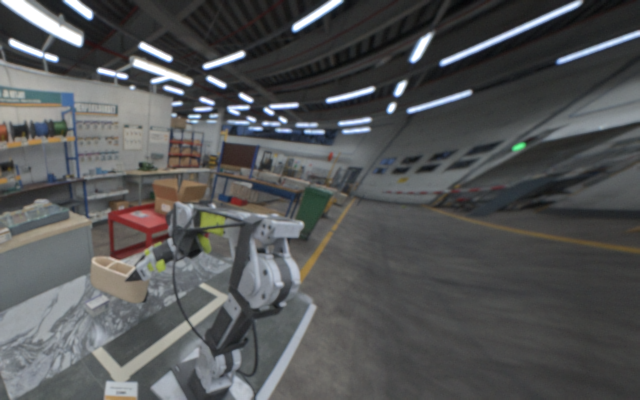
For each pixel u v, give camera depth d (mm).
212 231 355
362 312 2036
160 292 917
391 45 6548
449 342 1680
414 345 1644
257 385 582
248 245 266
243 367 631
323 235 4146
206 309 839
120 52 6182
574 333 1815
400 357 1532
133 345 696
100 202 3926
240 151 3783
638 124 7917
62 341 700
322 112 12611
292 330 753
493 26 6996
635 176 5898
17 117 2229
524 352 1610
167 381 581
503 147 10191
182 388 554
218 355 409
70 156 3070
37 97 1979
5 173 2578
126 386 535
